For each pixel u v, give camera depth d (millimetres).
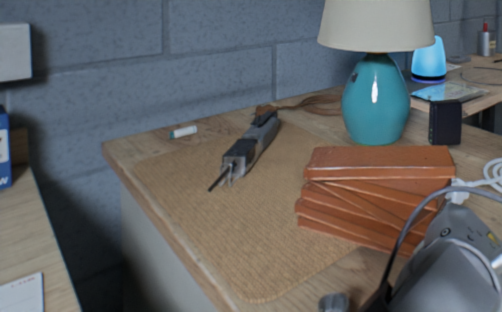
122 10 814
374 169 516
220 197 609
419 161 535
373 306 224
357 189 517
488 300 220
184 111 913
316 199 545
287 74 1099
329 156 544
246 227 541
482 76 1372
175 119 900
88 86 782
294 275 458
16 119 710
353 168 514
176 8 886
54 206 757
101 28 791
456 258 233
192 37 915
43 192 744
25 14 710
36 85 727
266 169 697
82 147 781
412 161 535
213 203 594
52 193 753
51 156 748
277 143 801
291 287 444
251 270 464
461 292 217
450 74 1389
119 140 806
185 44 905
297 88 1125
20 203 589
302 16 1122
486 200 626
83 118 779
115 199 827
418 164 527
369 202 496
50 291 433
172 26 883
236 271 462
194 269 487
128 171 687
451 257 232
